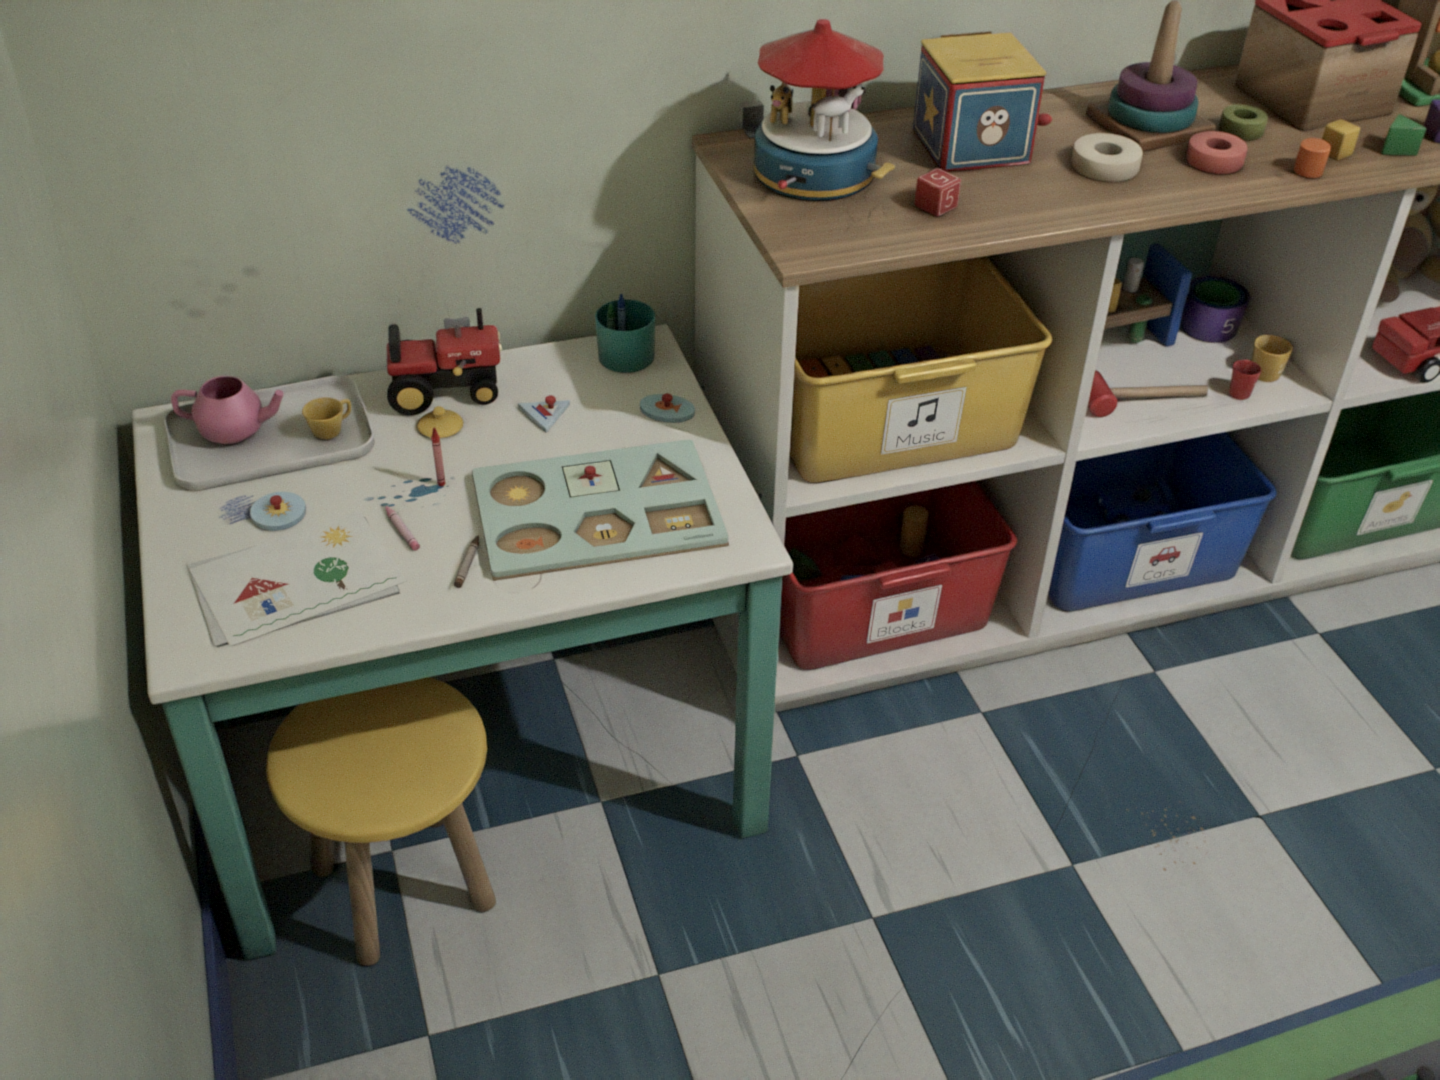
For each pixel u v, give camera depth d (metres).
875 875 2.144
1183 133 2.062
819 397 1.992
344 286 2.073
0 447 1.278
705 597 1.871
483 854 2.160
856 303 2.259
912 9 2.070
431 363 2.029
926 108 2.021
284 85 1.877
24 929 1.041
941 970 2.031
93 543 1.674
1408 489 2.501
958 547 2.479
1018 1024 1.973
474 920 2.078
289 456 1.982
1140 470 2.667
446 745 1.934
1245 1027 1.976
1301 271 2.282
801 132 1.935
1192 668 2.456
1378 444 2.770
